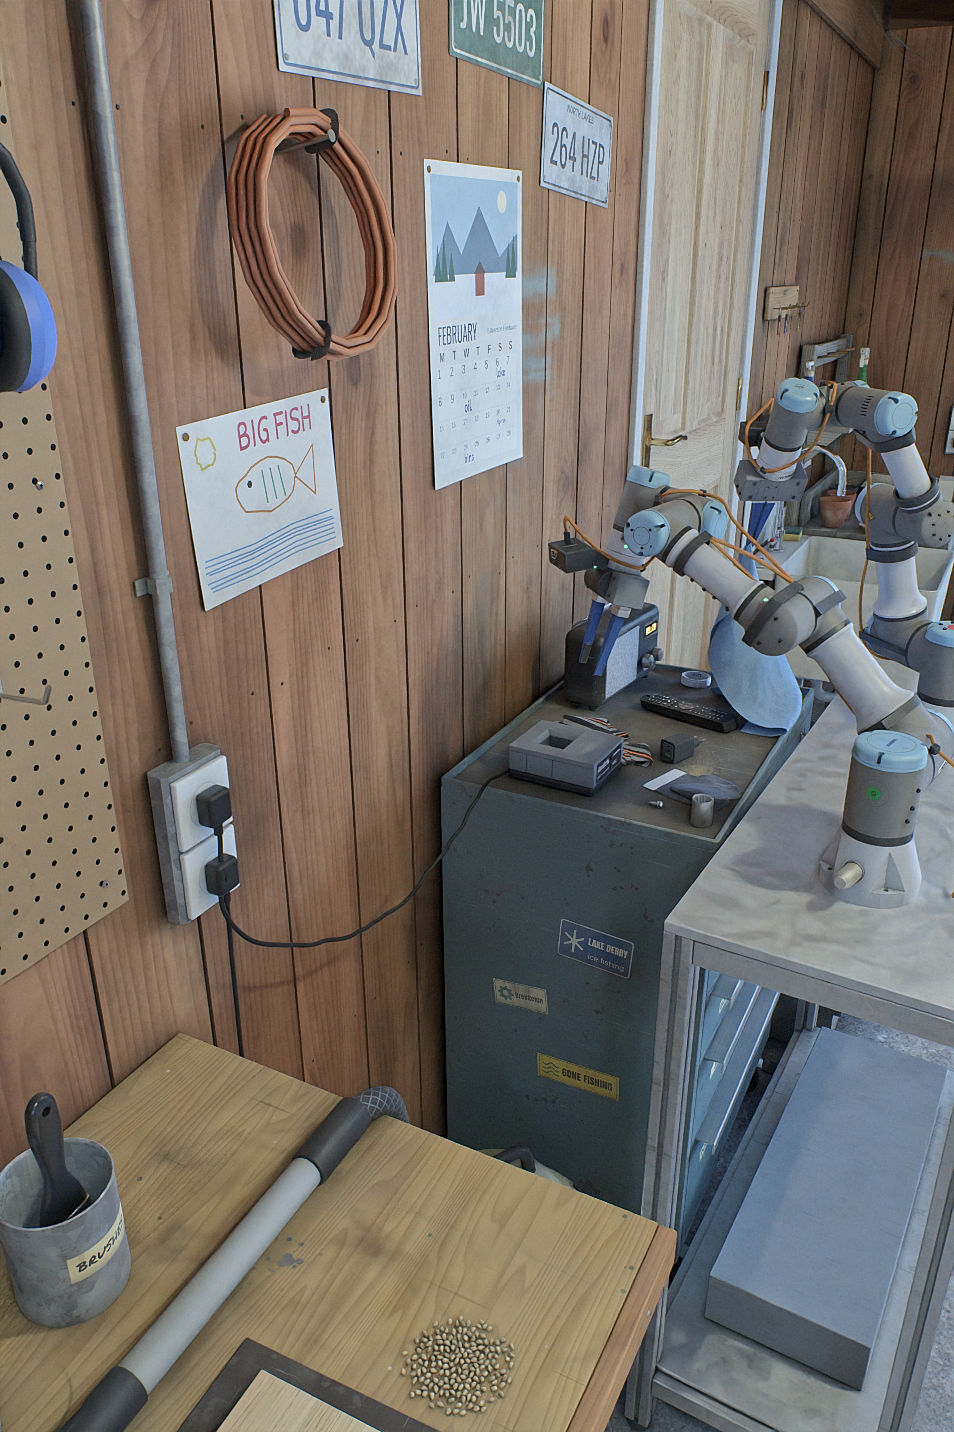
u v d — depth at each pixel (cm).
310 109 110.7
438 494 159.1
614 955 167.8
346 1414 81.8
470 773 175.3
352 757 151.0
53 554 94.5
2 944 97.3
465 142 147.9
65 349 94.8
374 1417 83.4
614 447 220.8
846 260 405.2
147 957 119.6
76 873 103.9
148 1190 104.7
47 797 98.9
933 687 176.9
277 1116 114.0
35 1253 87.3
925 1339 134.8
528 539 190.9
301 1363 88.0
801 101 304.7
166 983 123.3
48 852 100.2
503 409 172.4
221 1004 133.5
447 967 185.9
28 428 89.7
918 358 416.0
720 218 258.5
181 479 110.7
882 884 136.0
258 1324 91.3
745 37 249.8
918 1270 131.7
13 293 76.9
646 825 156.9
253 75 109.2
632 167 202.6
